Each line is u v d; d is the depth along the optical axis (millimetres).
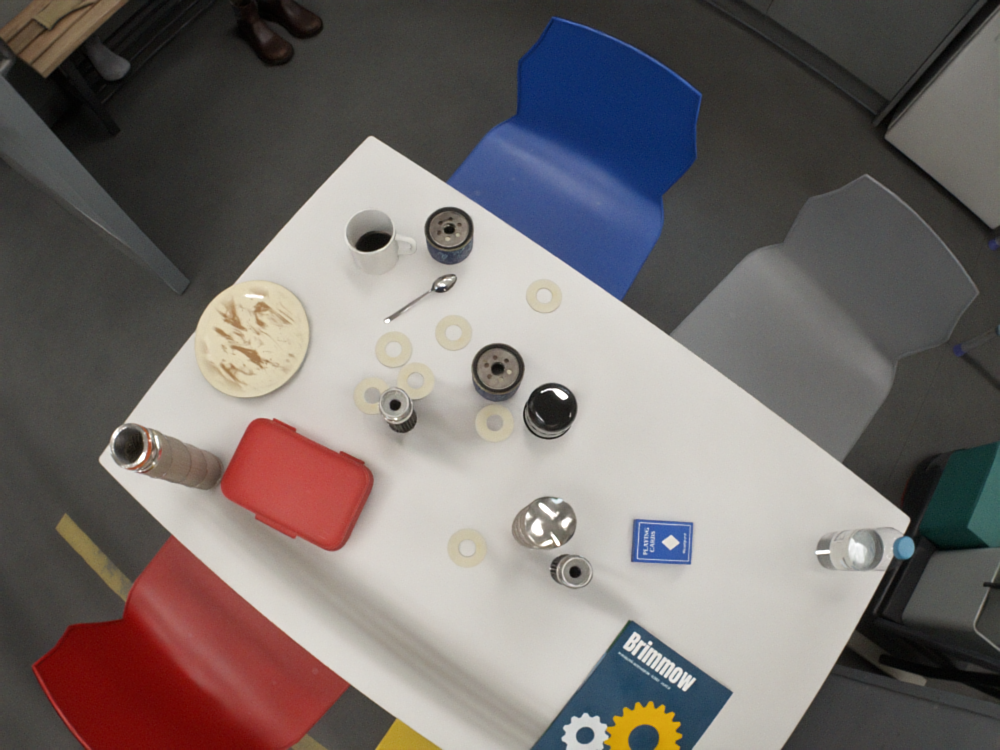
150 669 1109
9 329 1767
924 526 1580
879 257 1291
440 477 1030
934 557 1525
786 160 2094
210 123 1986
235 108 2005
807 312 1461
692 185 2037
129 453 779
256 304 1070
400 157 1164
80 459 1691
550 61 1309
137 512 1671
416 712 937
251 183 1938
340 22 2119
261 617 1223
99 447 1705
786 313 1458
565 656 974
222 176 1939
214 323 1054
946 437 1891
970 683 1323
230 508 993
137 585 1189
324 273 1100
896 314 1343
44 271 1822
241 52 2067
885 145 2158
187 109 1997
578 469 1048
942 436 1891
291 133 1991
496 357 1022
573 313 1111
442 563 997
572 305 1115
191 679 1157
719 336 1418
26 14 1561
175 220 1893
